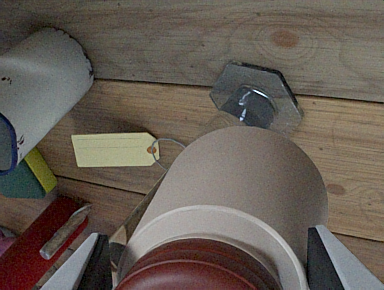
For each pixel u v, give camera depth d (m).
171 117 0.554
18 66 0.508
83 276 0.117
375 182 0.474
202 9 0.456
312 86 0.448
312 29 0.416
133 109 0.575
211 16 0.456
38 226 0.715
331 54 0.421
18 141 0.487
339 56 0.418
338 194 0.505
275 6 0.420
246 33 0.449
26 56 0.519
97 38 0.538
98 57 0.554
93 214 0.746
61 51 0.537
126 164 0.606
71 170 0.707
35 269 0.687
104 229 0.755
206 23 0.463
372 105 0.430
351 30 0.399
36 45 0.532
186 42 0.486
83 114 0.623
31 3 0.554
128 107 0.577
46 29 0.555
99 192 0.704
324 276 0.117
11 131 0.469
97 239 0.136
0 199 0.869
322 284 0.119
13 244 0.700
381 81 0.412
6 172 0.519
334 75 0.431
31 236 0.703
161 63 0.516
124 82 0.558
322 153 0.485
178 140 0.570
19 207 0.850
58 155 0.701
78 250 0.127
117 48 0.533
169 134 0.571
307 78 0.446
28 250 0.689
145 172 0.630
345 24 0.399
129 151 0.594
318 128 0.471
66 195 0.752
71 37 0.551
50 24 0.559
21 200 0.832
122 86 0.562
